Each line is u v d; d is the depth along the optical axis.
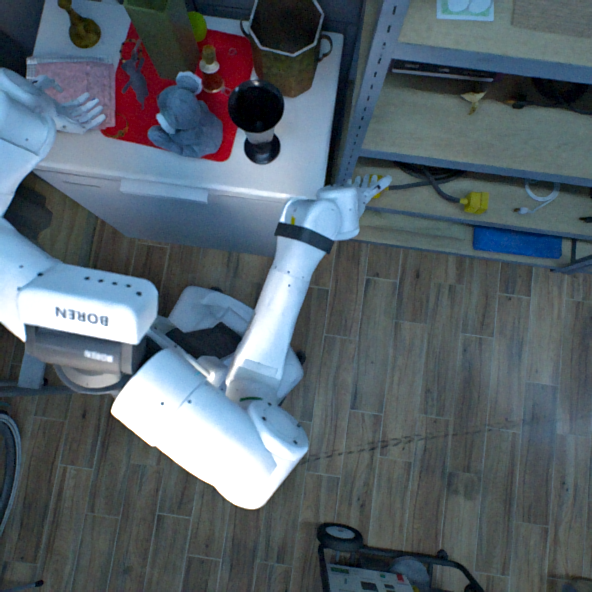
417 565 1.711
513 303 1.980
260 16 1.045
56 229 2.007
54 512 1.873
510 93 1.113
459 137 1.098
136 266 2.006
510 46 0.717
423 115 1.106
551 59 0.714
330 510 1.871
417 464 1.894
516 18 0.719
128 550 1.853
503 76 1.079
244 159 1.176
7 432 1.760
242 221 1.459
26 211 1.853
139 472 1.893
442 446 1.903
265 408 0.565
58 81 1.161
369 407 1.924
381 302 1.982
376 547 1.852
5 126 0.702
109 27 1.225
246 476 0.499
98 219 2.010
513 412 1.920
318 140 1.183
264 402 0.579
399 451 1.901
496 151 1.093
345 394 1.932
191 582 1.837
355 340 1.961
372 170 1.506
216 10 1.326
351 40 1.370
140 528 1.864
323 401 1.928
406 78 1.118
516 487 1.881
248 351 0.775
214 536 1.859
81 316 0.445
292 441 0.533
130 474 1.892
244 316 1.651
